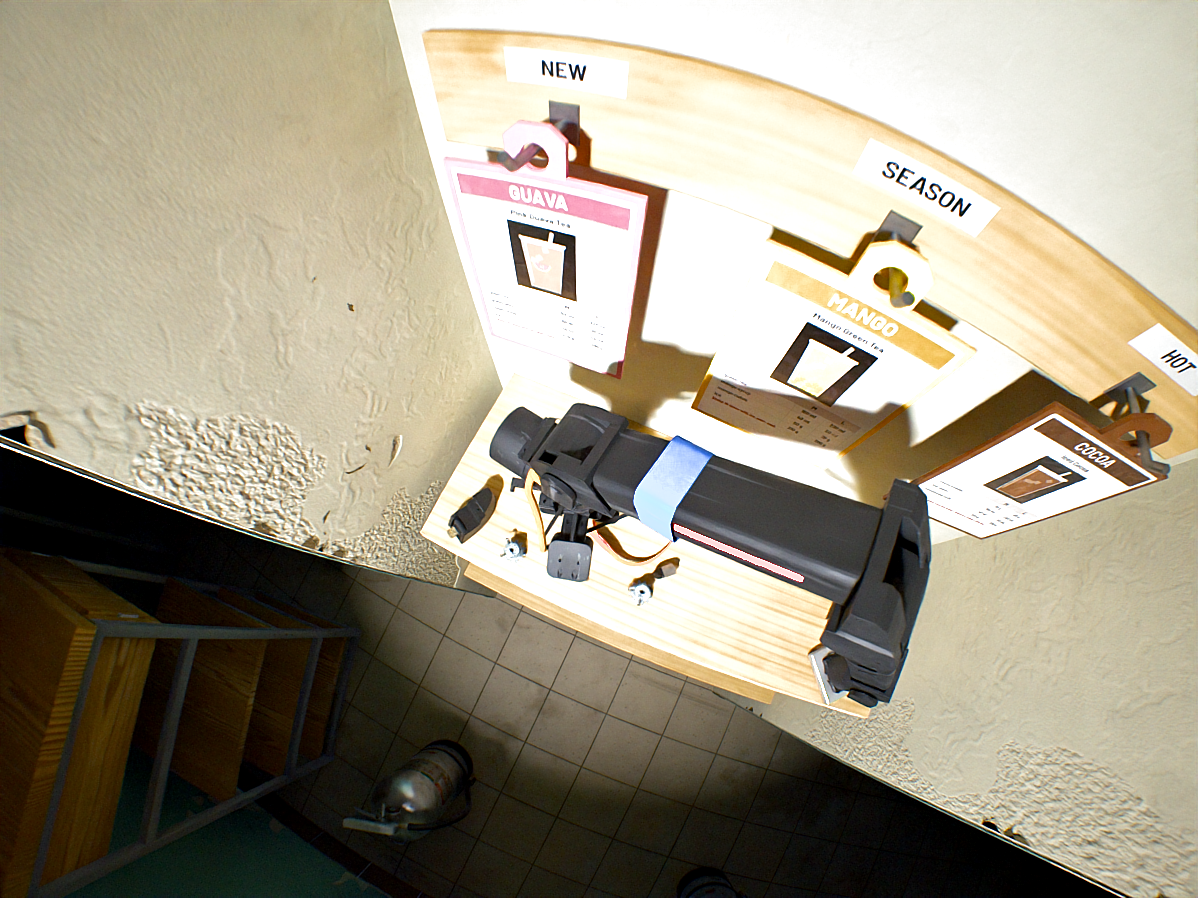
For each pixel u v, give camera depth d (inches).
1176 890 4.04
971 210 6.98
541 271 13.28
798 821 41.77
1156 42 2.92
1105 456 8.16
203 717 27.84
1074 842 6.86
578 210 10.50
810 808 42.45
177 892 19.05
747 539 9.02
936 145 6.66
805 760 45.21
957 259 8.17
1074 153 5.02
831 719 23.99
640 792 43.61
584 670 49.64
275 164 7.86
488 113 10.08
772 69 7.00
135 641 18.25
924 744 15.44
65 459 5.47
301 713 36.28
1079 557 11.71
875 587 7.14
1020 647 12.95
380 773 42.27
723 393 15.24
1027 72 4.47
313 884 28.93
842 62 6.20
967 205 6.95
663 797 43.39
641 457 11.32
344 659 47.76
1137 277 5.88
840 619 8.82
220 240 7.49
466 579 38.33
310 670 38.32
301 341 11.56
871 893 36.65
